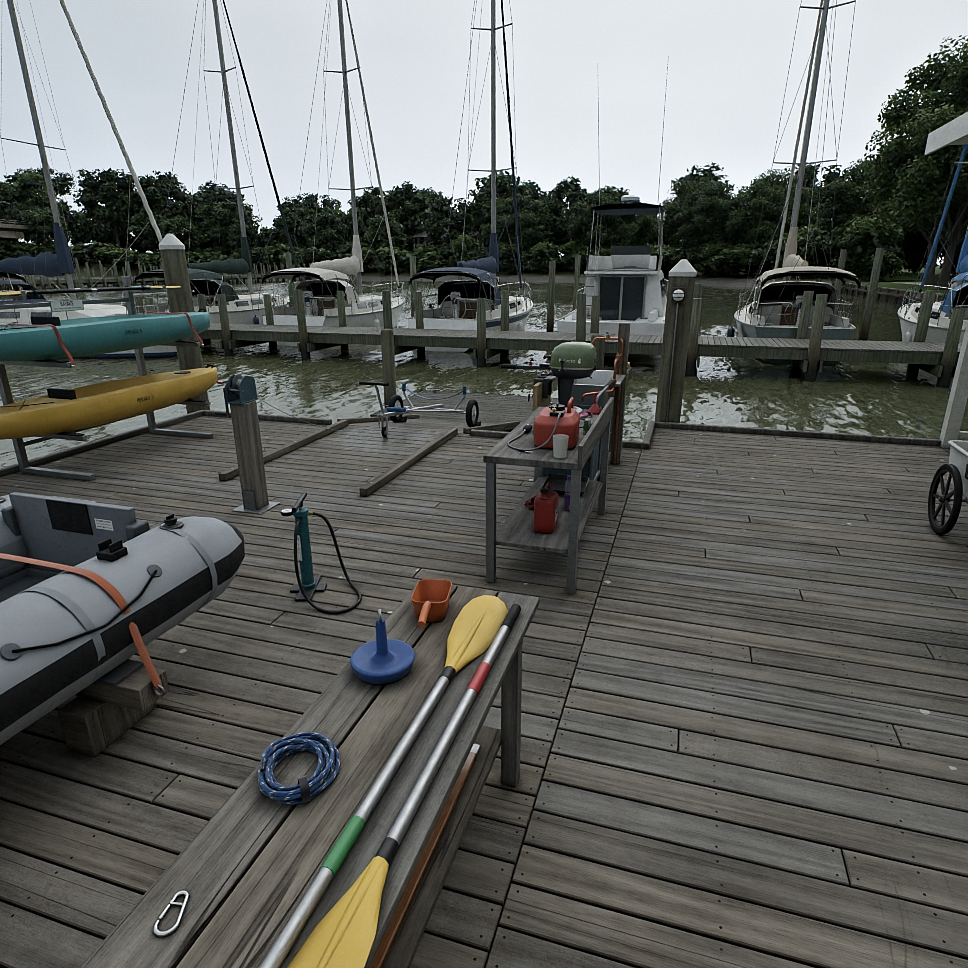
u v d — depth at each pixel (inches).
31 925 73.36
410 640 81.90
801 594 146.84
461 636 80.38
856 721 105.74
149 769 96.11
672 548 170.73
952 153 1580.93
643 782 93.39
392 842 51.72
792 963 69.14
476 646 79.19
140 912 47.47
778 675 117.74
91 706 98.32
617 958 69.78
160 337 253.54
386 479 222.06
